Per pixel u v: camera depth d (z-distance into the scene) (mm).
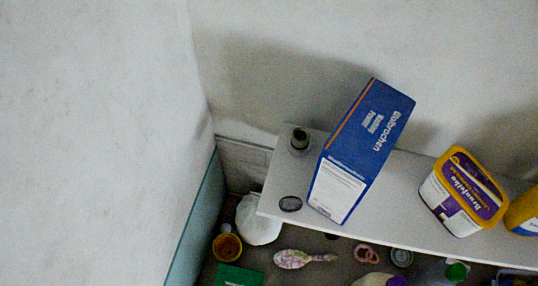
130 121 479
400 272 1109
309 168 732
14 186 269
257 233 1020
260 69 667
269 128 843
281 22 551
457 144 682
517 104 527
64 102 325
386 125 512
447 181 586
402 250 1147
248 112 808
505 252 611
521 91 500
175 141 672
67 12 293
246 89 735
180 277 891
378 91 550
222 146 975
